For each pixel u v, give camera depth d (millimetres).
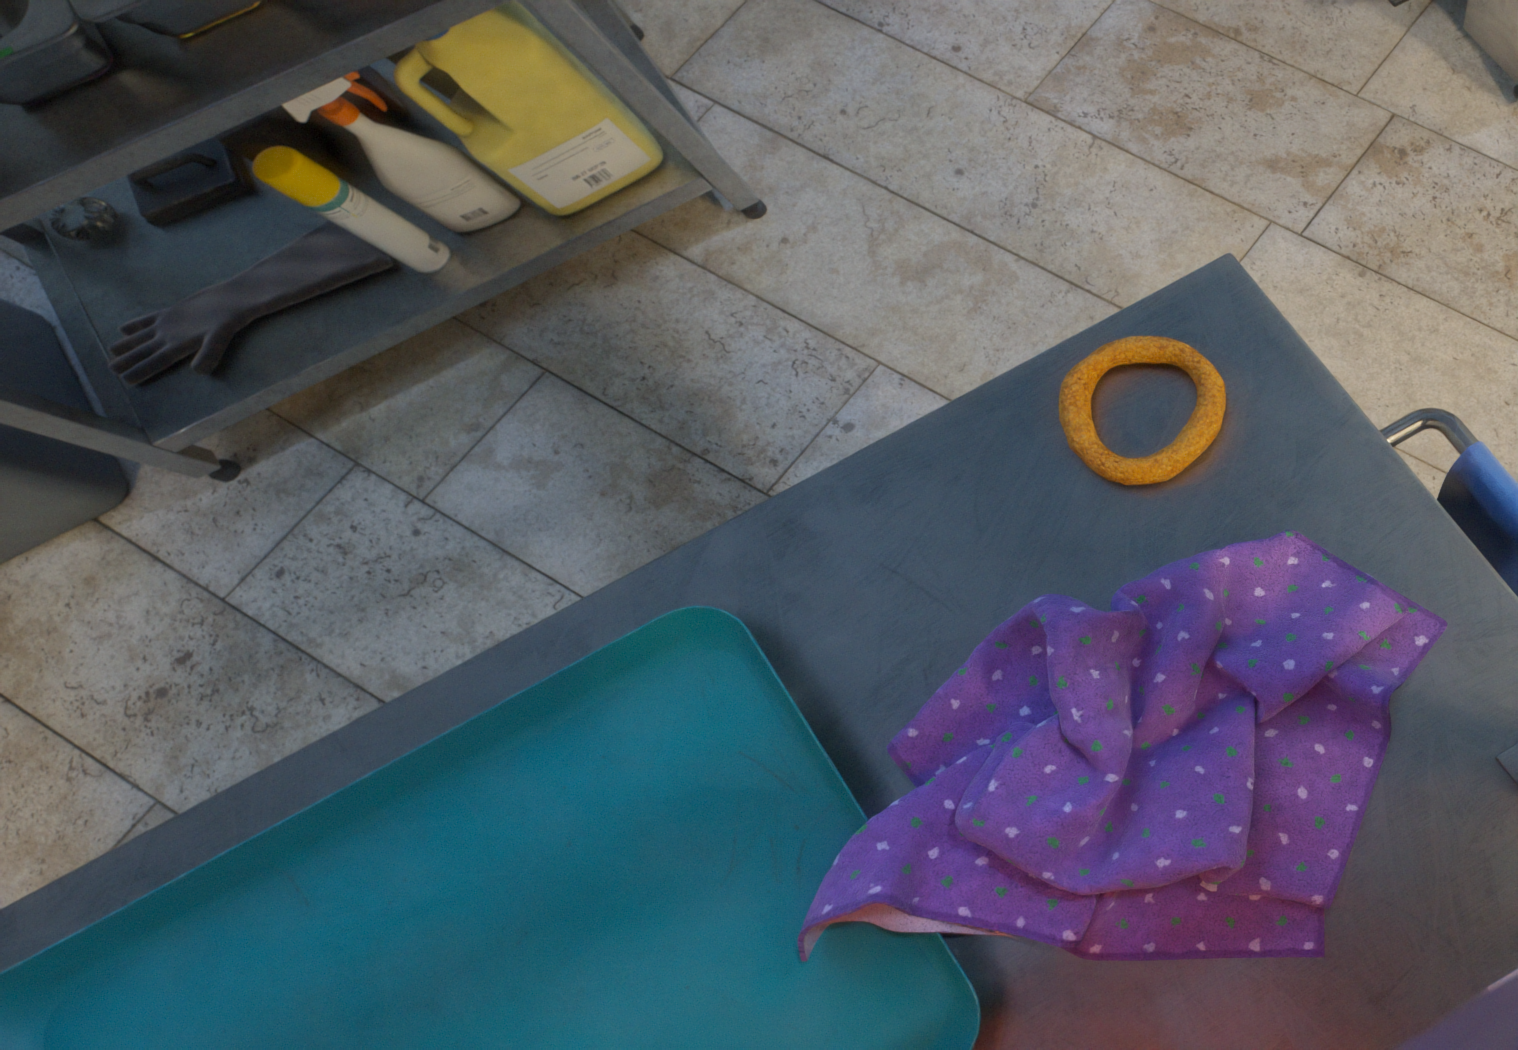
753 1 1675
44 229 1443
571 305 1538
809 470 1469
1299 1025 446
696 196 1478
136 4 1019
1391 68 1635
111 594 1429
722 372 1509
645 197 1446
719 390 1502
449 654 1405
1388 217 1567
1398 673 479
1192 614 468
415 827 467
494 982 450
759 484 1465
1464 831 466
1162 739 470
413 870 462
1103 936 452
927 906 436
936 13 1667
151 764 1369
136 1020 447
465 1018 446
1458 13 1660
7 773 1368
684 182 1452
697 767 473
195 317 1386
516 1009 447
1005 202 1578
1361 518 504
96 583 1433
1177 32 1655
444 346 1522
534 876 461
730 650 486
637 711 480
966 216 1572
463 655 1405
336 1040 444
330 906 458
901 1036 443
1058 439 516
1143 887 427
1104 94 1626
